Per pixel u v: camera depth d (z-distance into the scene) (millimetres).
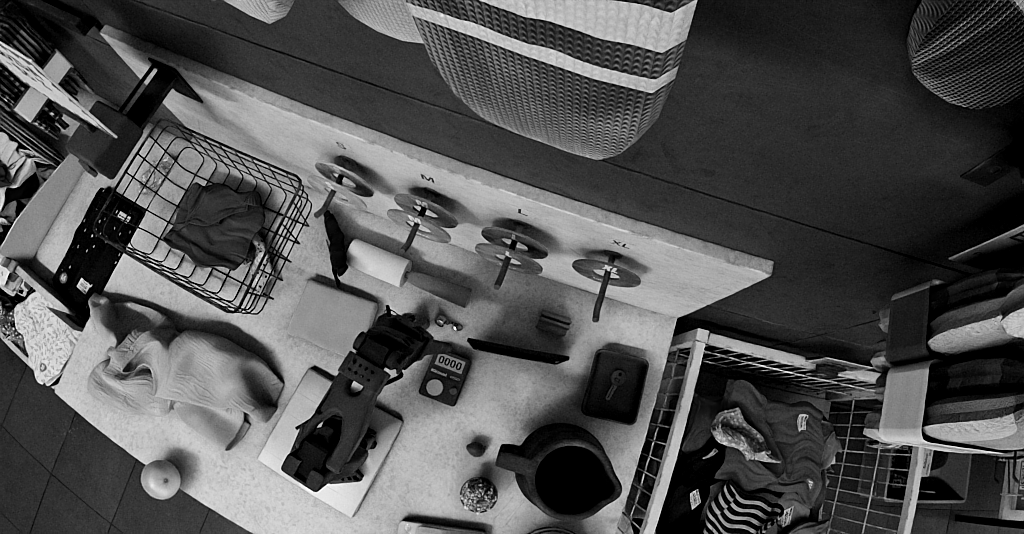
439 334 782
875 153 324
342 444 476
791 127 335
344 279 815
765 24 270
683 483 799
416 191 671
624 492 666
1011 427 192
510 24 93
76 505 1034
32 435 1117
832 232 443
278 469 632
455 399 710
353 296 783
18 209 952
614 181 492
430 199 641
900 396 294
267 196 878
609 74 94
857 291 538
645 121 105
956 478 1169
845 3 238
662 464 697
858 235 427
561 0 84
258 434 667
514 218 627
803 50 275
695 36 298
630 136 110
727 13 274
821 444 810
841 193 380
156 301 754
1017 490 1011
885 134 305
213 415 652
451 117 493
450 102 468
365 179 711
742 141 368
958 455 1214
